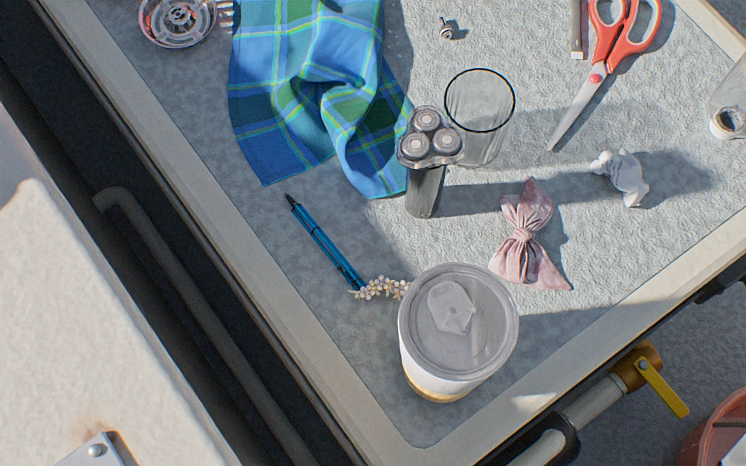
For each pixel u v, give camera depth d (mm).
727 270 974
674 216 830
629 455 1363
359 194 842
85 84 1581
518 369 787
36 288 652
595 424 1378
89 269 657
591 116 865
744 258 978
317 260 822
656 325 997
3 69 1448
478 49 890
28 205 673
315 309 807
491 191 841
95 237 1046
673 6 902
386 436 771
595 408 1301
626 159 835
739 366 1404
